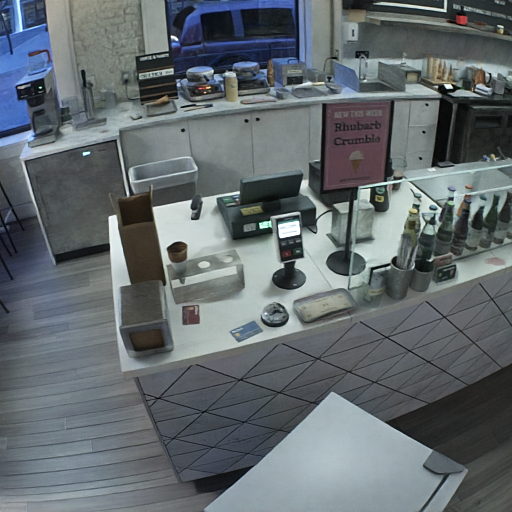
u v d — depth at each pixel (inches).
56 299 109.24
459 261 58.65
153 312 45.62
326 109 45.76
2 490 62.84
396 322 56.49
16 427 75.74
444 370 70.18
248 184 60.56
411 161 145.97
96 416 79.80
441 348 65.07
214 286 56.53
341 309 52.15
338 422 41.85
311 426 41.69
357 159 50.29
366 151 49.91
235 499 35.23
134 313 45.54
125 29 121.48
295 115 124.07
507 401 76.50
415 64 149.91
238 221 62.94
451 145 140.79
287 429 64.21
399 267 51.20
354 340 55.70
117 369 90.19
